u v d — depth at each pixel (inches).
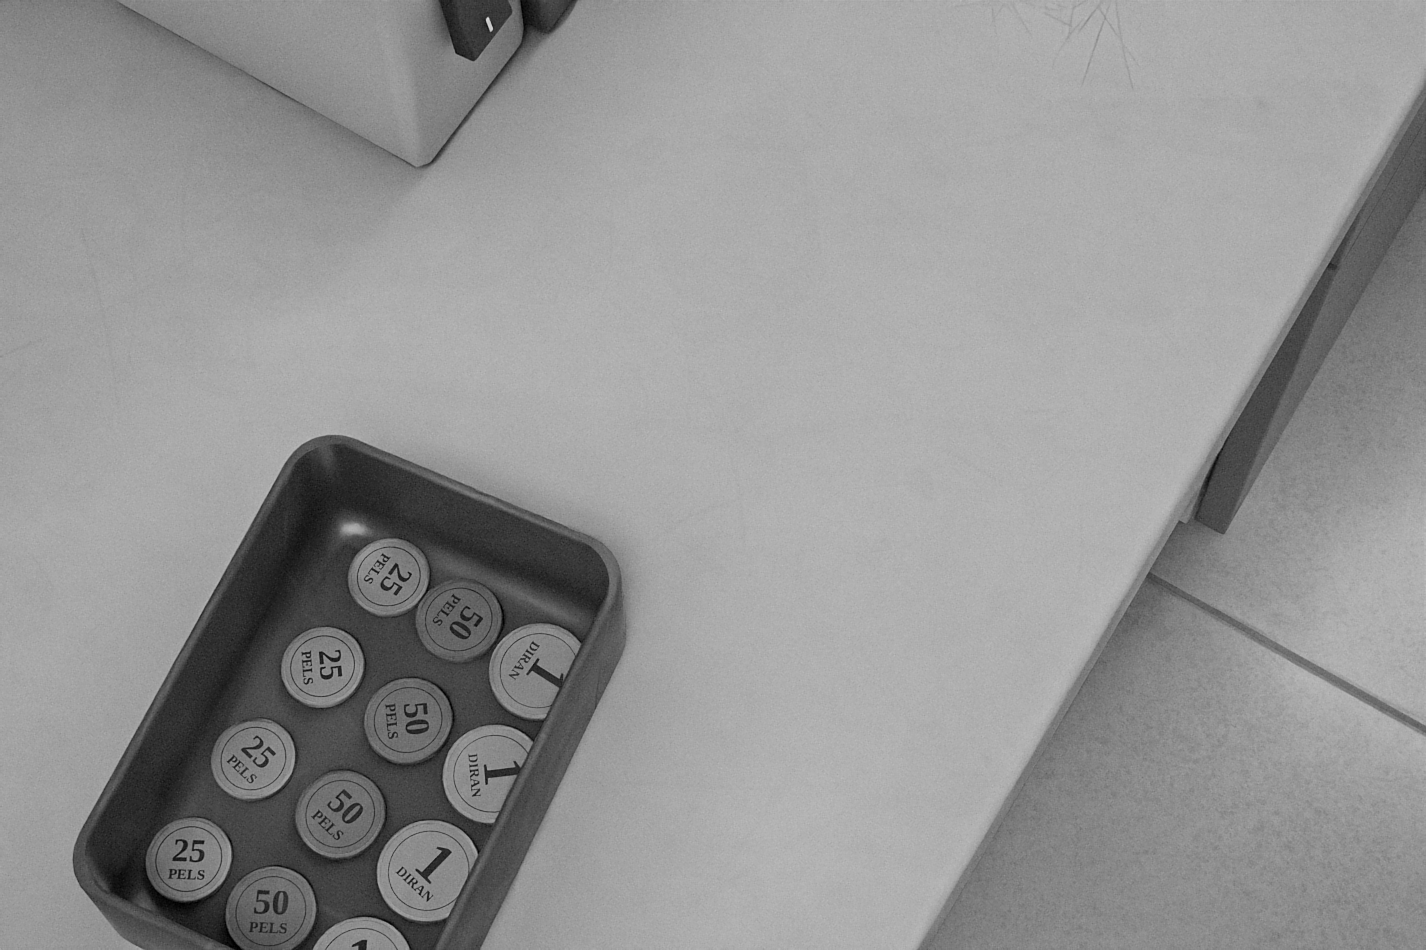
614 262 26.34
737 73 27.27
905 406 25.66
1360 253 47.54
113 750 24.22
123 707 24.40
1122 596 24.87
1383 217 48.54
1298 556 57.45
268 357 25.91
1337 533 57.68
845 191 26.68
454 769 23.89
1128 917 54.11
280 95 27.18
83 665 24.57
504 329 26.03
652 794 24.03
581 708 23.46
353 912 23.46
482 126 27.02
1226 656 56.49
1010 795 24.27
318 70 25.76
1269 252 26.37
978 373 25.81
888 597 24.82
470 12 25.02
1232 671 56.35
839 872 23.71
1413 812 55.02
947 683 24.46
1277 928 54.00
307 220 26.56
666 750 24.20
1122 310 26.10
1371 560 57.41
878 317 26.07
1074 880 54.44
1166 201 26.62
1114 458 25.42
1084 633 24.67
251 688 24.31
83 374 25.84
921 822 23.90
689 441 25.51
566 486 25.32
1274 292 26.18
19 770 24.14
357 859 23.66
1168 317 26.06
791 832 23.87
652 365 25.86
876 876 23.70
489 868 22.26
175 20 26.73
